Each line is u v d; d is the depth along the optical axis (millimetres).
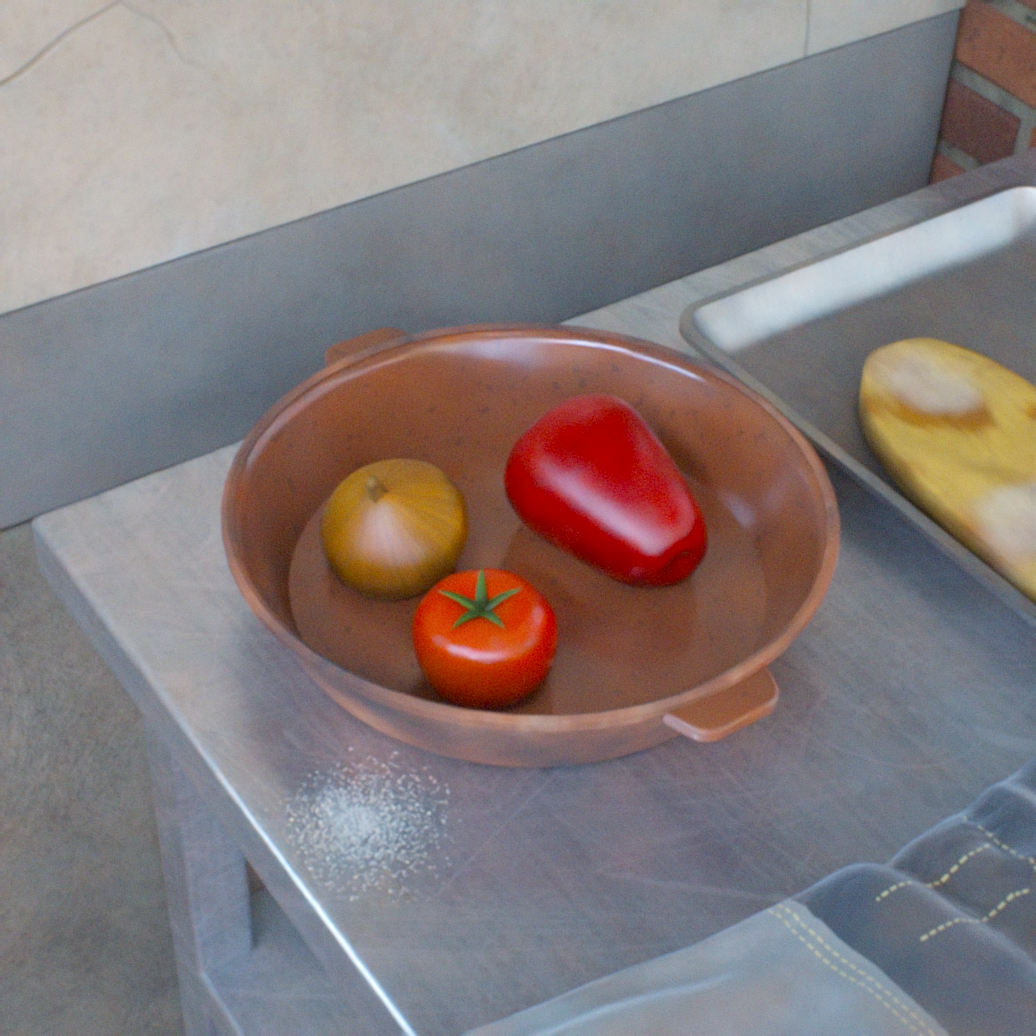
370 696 872
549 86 1227
